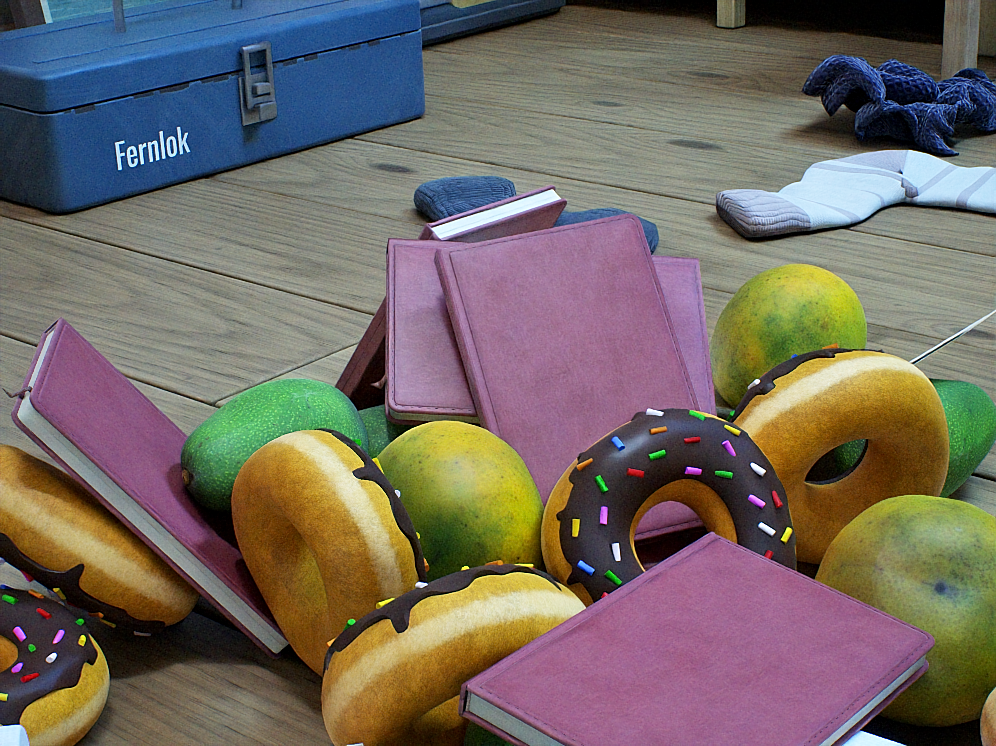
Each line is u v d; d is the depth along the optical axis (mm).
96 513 657
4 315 1080
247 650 695
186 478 685
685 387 740
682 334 773
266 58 1367
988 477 818
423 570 625
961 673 593
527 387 729
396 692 546
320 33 1409
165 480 684
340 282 1113
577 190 1289
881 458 716
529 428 723
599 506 637
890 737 622
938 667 593
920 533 608
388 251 776
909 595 600
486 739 571
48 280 1140
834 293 822
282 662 685
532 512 657
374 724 556
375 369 877
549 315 742
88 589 656
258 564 666
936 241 1144
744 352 818
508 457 663
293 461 618
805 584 603
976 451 772
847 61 1362
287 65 1391
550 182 1312
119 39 1345
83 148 1272
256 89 1363
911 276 1083
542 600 566
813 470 829
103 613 663
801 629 575
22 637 638
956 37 1468
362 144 1441
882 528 615
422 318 757
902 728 627
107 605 661
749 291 827
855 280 1080
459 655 542
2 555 653
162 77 1308
